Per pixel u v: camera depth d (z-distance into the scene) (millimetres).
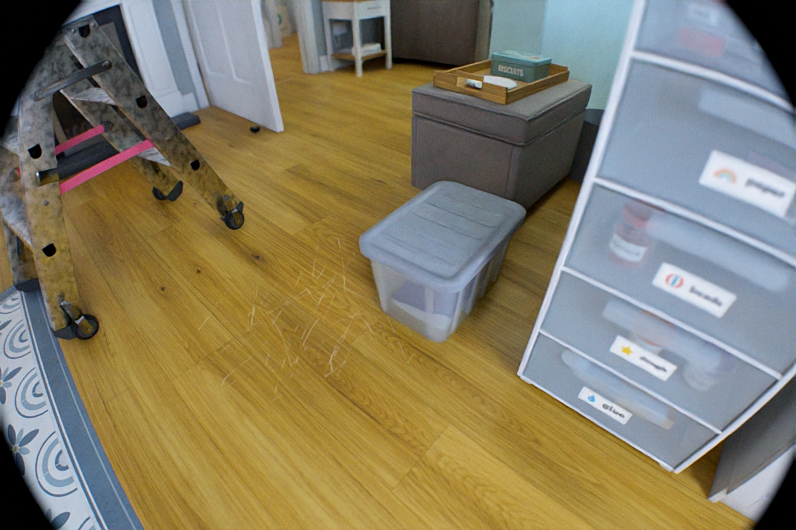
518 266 1185
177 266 1212
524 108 1049
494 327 1004
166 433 788
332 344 970
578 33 1849
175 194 1515
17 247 1015
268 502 689
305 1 2619
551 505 678
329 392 868
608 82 2109
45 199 800
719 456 718
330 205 1469
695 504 652
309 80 2851
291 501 692
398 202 1478
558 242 1274
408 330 1001
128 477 711
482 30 2664
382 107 2314
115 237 1349
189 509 673
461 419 815
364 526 660
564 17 1770
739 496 571
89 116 1113
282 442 780
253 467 739
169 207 1493
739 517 614
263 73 1816
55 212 833
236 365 925
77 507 649
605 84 2113
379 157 1780
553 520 657
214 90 2333
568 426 795
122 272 1196
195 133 2105
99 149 1905
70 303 912
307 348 962
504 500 689
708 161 399
